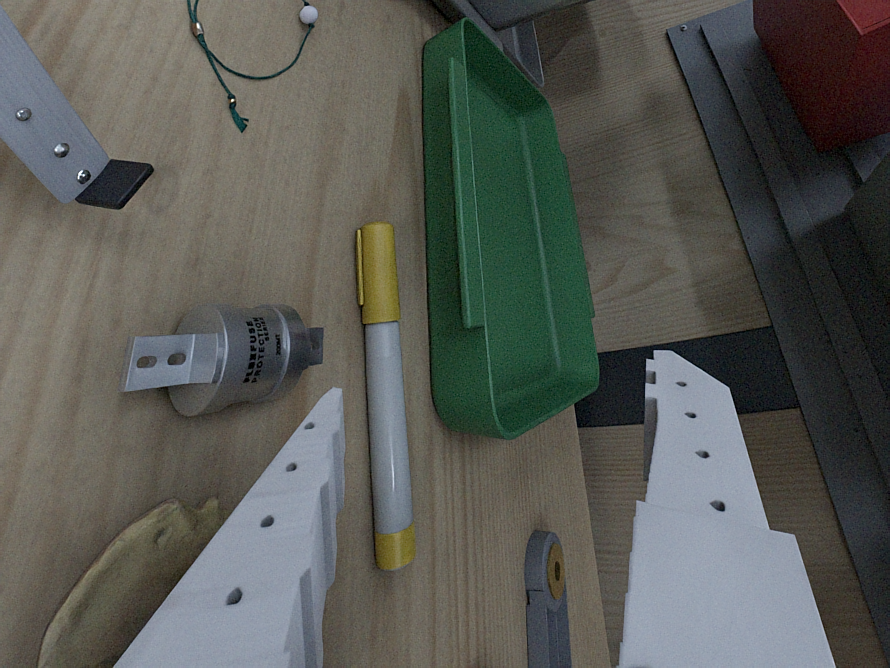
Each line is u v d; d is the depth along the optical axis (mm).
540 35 616
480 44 358
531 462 262
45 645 67
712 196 409
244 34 185
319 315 168
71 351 96
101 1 132
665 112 476
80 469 88
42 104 89
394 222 234
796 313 326
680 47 500
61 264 101
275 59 197
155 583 83
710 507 51
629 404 350
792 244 349
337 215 199
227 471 116
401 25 317
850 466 264
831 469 267
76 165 97
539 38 614
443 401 199
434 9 377
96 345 101
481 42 357
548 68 581
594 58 556
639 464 324
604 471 332
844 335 298
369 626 131
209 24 170
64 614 71
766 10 383
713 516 50
